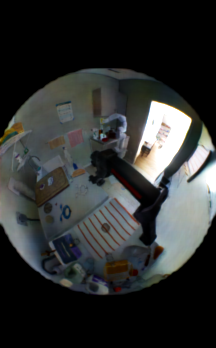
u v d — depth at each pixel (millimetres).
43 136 722
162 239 353
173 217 446
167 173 1258
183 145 652
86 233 343
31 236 192
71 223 376
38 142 712
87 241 311
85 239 318
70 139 1118
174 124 2099
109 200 485
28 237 155
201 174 236
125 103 940
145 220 142
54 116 612
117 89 668
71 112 759
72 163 692
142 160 2389
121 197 1504
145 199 133
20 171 388
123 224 380
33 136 563
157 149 3279
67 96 434
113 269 187
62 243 230
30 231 217
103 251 276
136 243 298
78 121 996
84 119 1039
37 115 357
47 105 349
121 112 1125
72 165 707
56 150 1109
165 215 616
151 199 122
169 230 366
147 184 144
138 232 342
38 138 667
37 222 367
